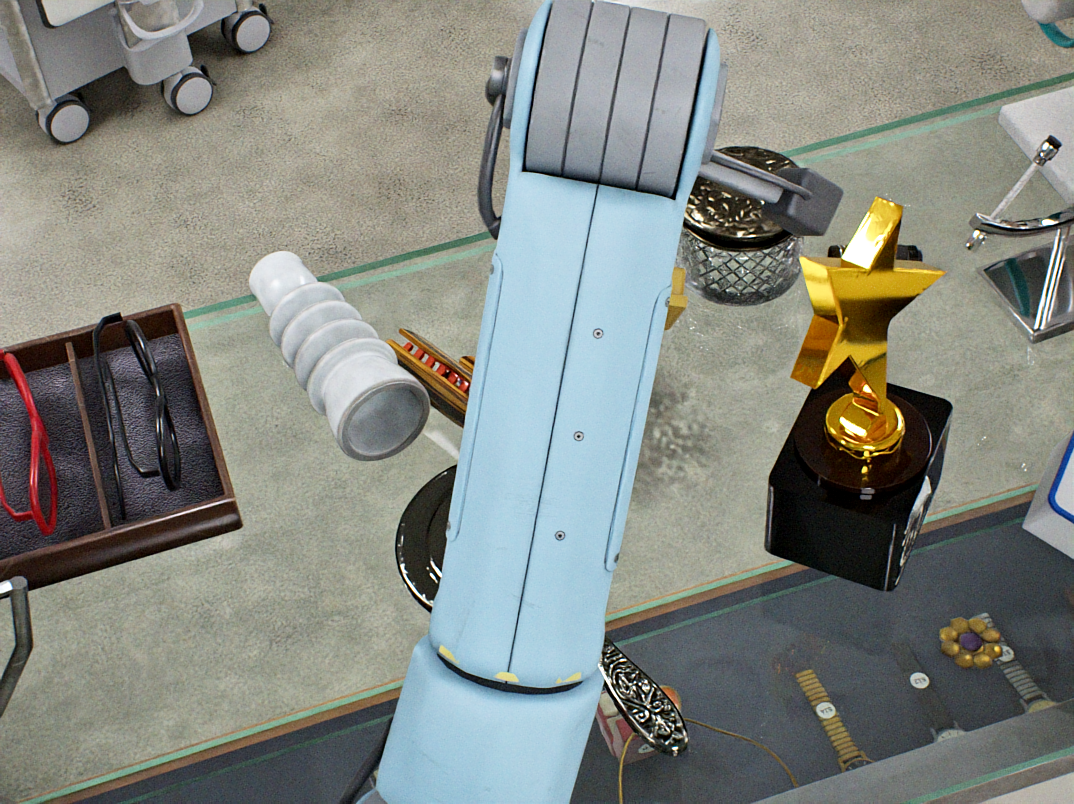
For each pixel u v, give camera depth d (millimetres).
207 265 2564
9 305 2529
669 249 693
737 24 2885
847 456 966
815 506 963
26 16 2591
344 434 1043
